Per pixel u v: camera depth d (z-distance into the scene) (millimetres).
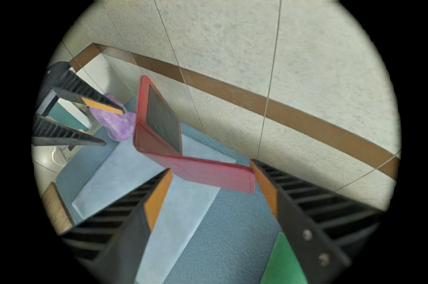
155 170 364
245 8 164
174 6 214
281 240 249
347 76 154
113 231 61
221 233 281
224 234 280
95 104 203
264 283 220
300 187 89
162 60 353
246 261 253
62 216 397
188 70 323
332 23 125
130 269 60
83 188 367
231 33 201
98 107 209
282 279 212
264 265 246
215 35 218
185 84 375
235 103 316
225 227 286
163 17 244
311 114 226
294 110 239
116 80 668
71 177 391
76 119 444
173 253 274
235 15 177
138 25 297
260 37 182
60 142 174
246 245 266
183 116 560
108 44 457
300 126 257
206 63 276
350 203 62
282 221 81
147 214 84
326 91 184
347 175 274
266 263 247
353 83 155
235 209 299
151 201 92
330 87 176
